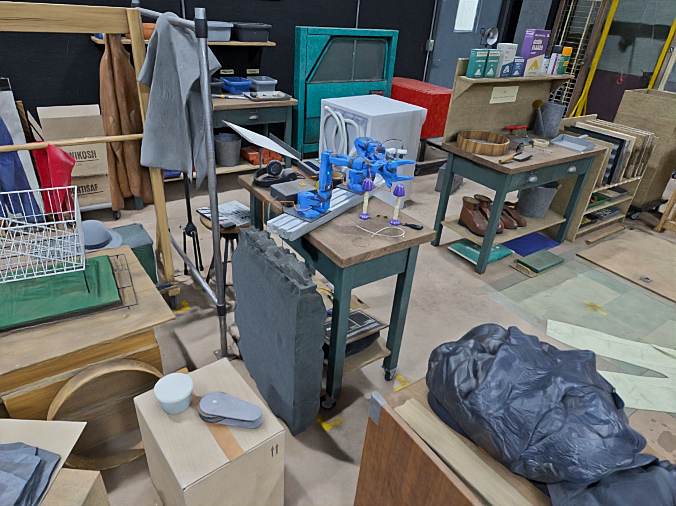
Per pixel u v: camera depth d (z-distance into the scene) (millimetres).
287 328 1630
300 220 1683
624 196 3992
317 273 3024
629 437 1068
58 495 1213
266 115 3916
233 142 3914
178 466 1267
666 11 5726
